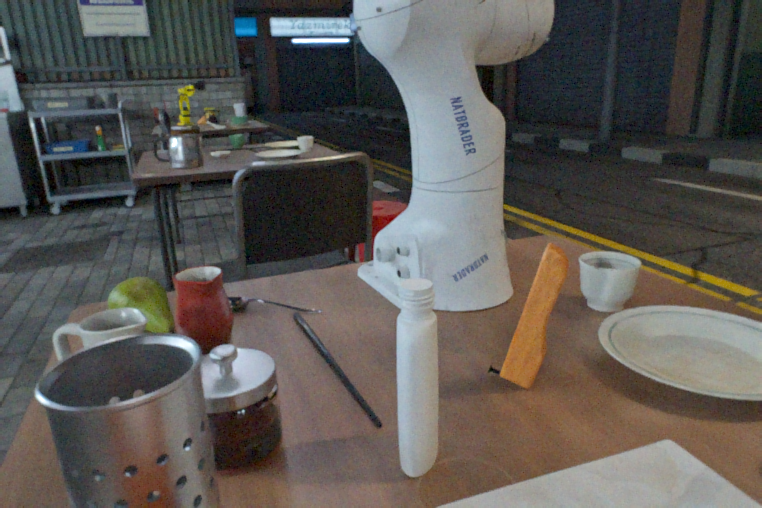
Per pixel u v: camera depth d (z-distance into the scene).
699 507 0.340
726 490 0.353
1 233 4.154
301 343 0.576
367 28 0.541
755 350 0.513
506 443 0.407
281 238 1.386
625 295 0.610
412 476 0.375
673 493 0.352
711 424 0.421
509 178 5.612
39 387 0.248
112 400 0.439
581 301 0.657
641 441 0.404
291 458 0.400
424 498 0.357
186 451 0.261
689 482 0.361
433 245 0.632
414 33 0.527
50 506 0.362
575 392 0.469
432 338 0.356
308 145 2.190
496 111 0.604
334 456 0.400
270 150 2.293
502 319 0.616
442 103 0.579
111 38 5.042
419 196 0.643
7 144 4.353
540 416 0.438
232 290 0.733
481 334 0.582
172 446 0.253
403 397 0.358
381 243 0.733
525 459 0.390
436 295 0.643
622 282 0.601
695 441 0.402
